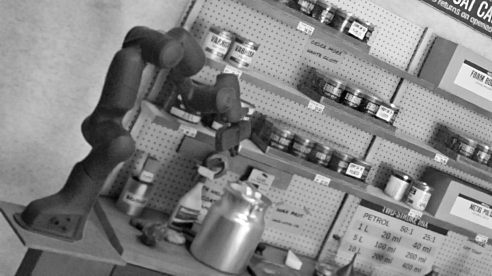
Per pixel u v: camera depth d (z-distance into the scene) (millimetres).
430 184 4345
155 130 3735
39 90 3481
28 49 3436
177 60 2942
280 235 4112
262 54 3919
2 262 3518
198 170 3669
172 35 2991
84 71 3555
